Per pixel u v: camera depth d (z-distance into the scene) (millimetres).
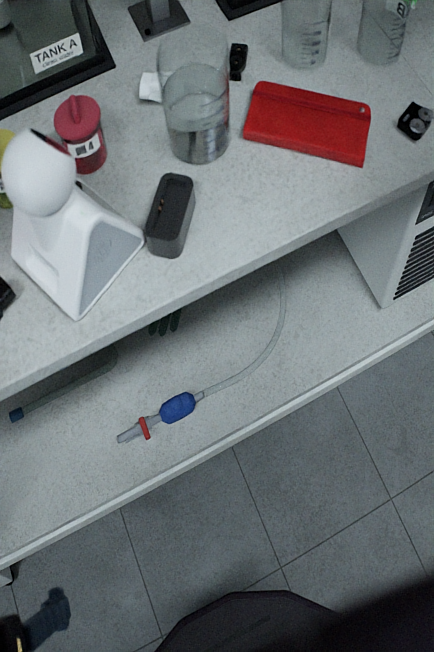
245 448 1391
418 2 877
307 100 768
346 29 853
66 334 664
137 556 1300
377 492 1334
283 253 717
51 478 1204
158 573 1283
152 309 673
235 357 1298
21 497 1190
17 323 673
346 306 1337
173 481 1366
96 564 1295
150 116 793
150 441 1229
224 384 1273
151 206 692
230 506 1337
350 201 722
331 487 1344
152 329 1325
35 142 544
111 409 1261
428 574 113
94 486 1194
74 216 601
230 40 850
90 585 1277
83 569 1291
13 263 707
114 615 1249
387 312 1326
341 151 732
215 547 1301
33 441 1238
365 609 109
